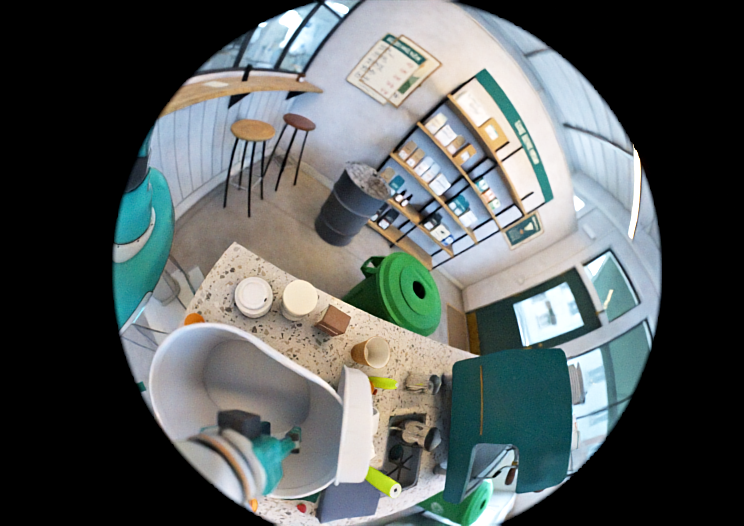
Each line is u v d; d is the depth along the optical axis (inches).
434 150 57.67
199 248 29.46
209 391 6.10
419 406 18.12
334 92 41.43
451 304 108.58
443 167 62.75
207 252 31.15
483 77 24.69
